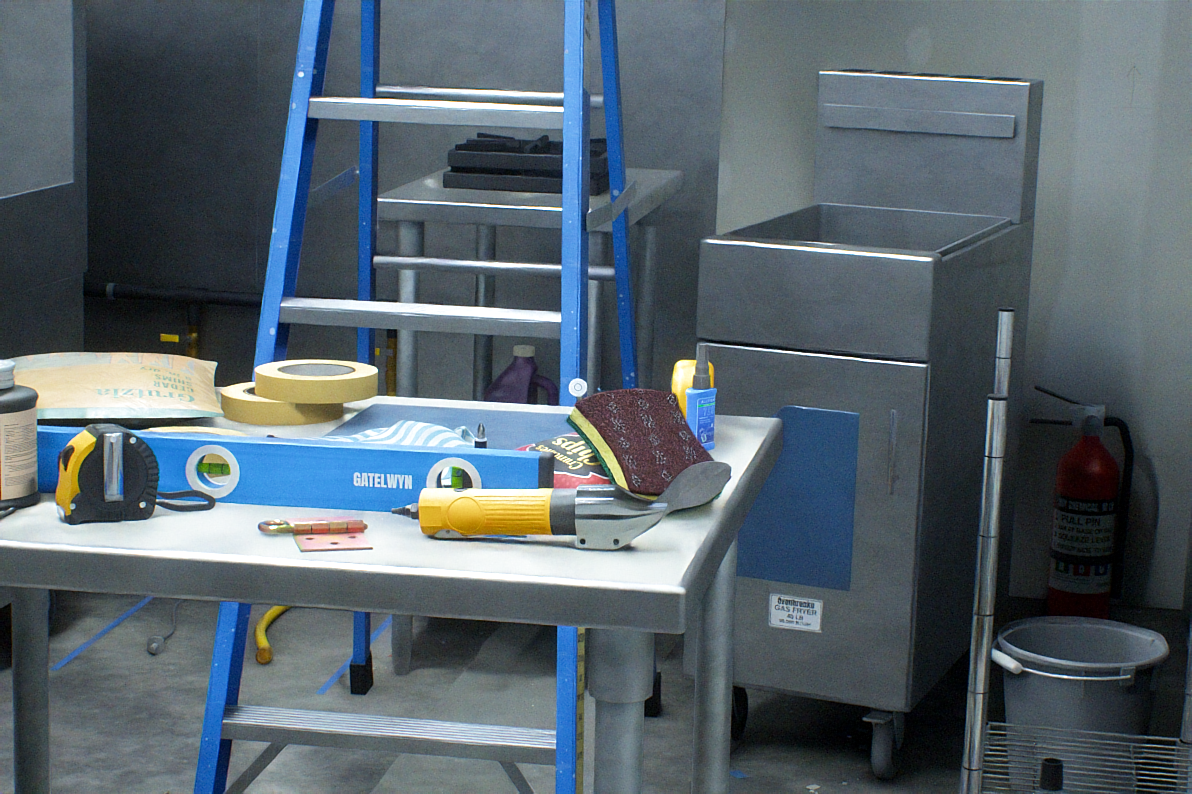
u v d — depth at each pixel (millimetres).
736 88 5208
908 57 5132
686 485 2041
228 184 5443
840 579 4004
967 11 5093
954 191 4460
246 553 2015
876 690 4013
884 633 3991
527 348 4940
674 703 4500
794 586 4037
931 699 4575
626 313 4083
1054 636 4202
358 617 4425
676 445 2240
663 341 5333
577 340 3493
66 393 2459
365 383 2579
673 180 4919
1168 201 5091
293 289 3627
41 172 4607
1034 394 5214
